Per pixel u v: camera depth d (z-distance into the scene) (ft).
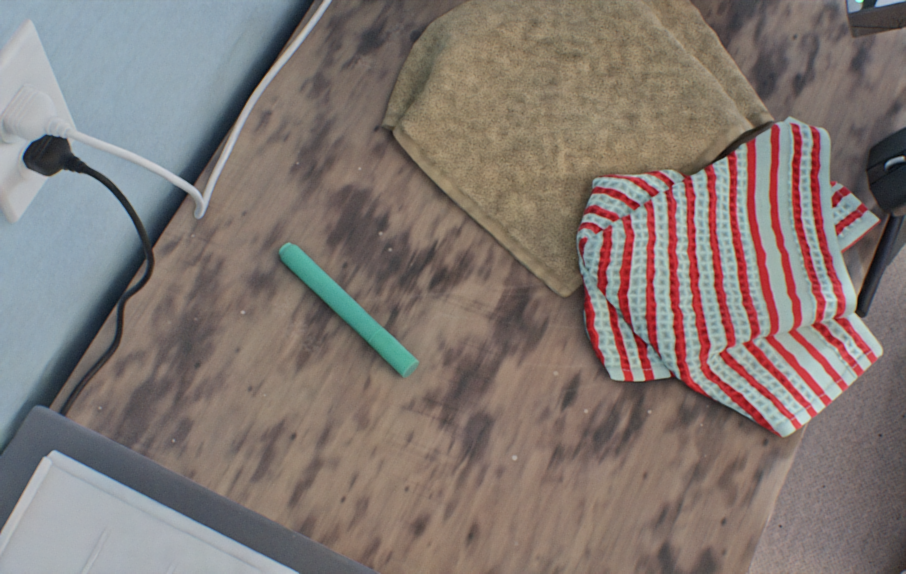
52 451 2.064
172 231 3.140
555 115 3.187
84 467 2.055
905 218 5.539
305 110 3.286
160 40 2.848
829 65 3.398
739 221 3.141
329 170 3.221
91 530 2.029
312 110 3.286
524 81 3.242
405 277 3.115
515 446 2.960
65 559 2.018
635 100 3.220
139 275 3.092
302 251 3.090
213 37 3.100
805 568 5.349
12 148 2.431
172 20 2.861
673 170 3.184
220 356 3.019
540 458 2.951
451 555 2.857
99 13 2.553
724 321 3.001
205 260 3.113
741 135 3.285
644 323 3.010
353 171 3.222
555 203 3.171
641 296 3.012
